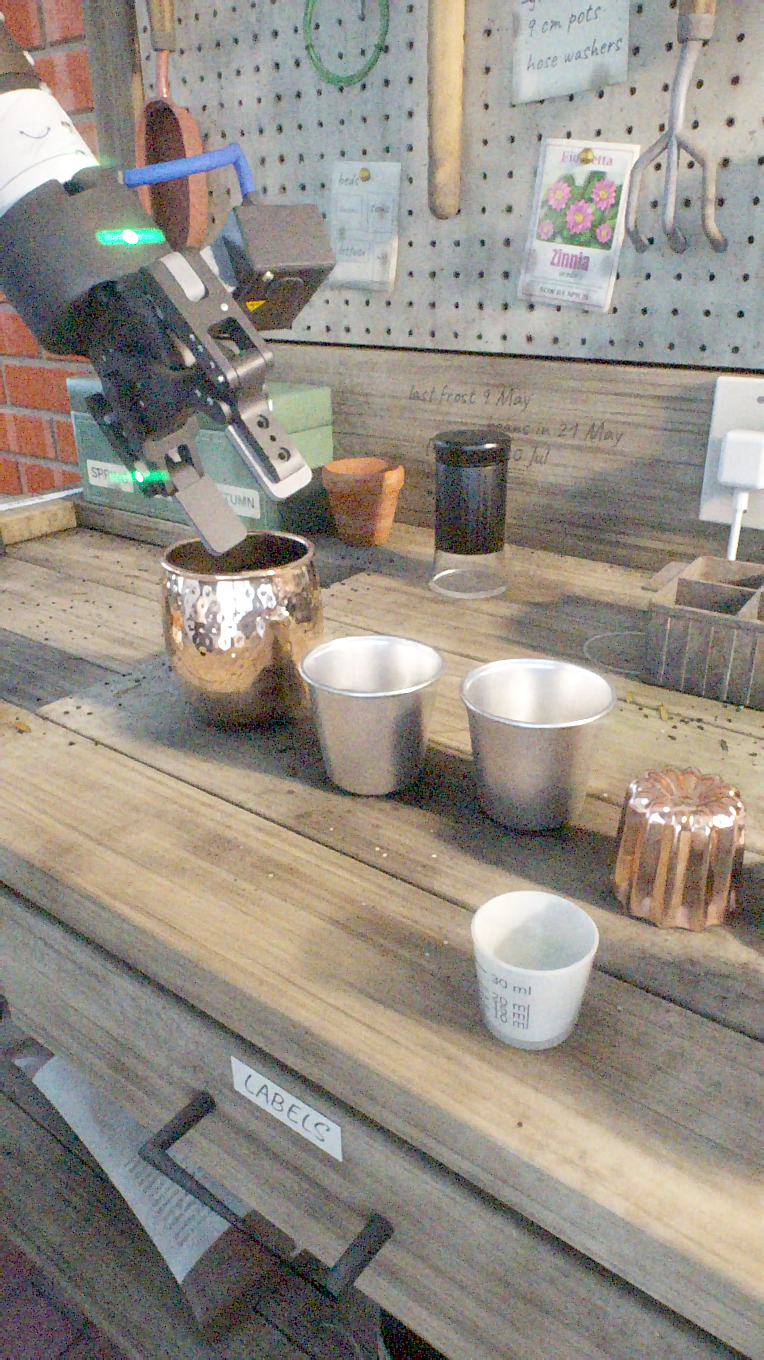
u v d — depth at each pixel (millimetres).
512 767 410
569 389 770
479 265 791
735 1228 257
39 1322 1072
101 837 433
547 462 805
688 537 752
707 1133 285
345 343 951
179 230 967
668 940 365
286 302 468
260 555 558
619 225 709
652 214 693
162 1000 414
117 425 477
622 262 719
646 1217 261
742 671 539
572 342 765
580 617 686
